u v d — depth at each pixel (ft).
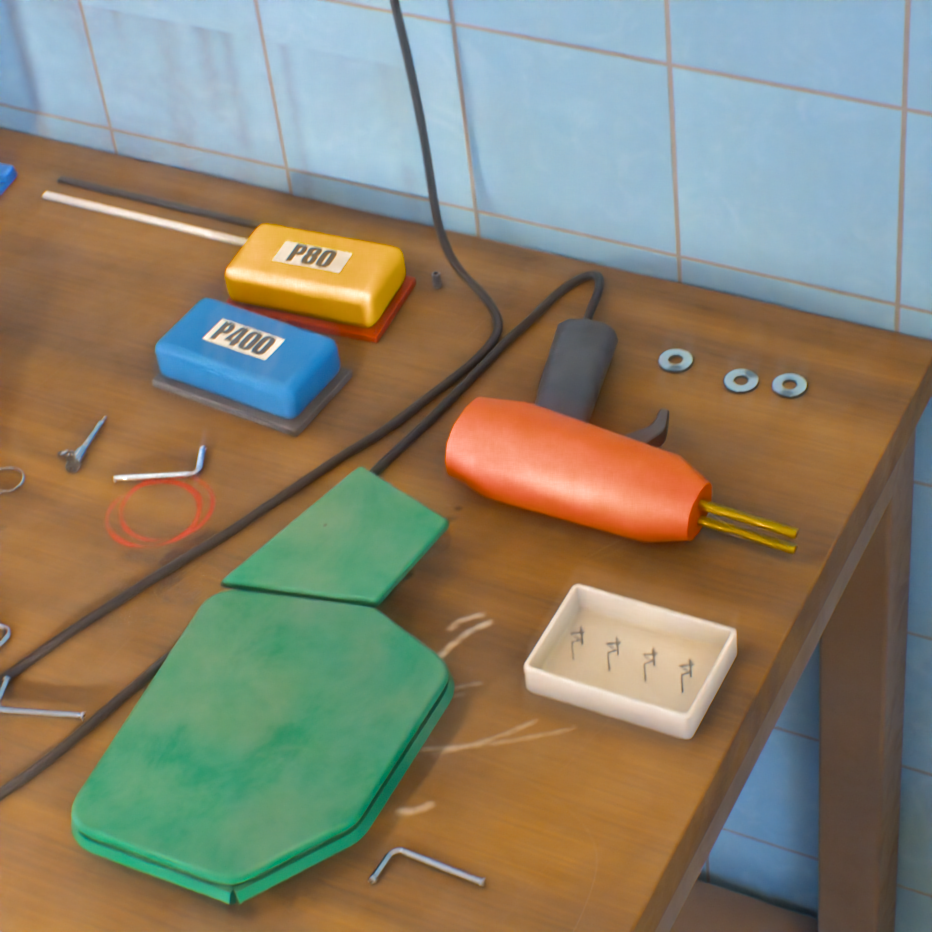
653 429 4.646
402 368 4.988
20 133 5.784
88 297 5.276
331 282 5.037
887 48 4.471
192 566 4.612
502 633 4.400
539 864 4.000
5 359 5.143
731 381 4.843
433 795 4.132
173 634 4.482
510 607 4.447
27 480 4.845
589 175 5.034
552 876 3.979
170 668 4.283
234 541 4.652
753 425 4.750
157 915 4.001
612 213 5.076
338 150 5.334
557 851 4.016
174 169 5.607
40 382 5.073
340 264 5.078
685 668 4.278
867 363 4.854
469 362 4.951
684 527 4.435
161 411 4.963
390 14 4.991
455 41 4.957
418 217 5.359
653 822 4.041
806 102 4.642
